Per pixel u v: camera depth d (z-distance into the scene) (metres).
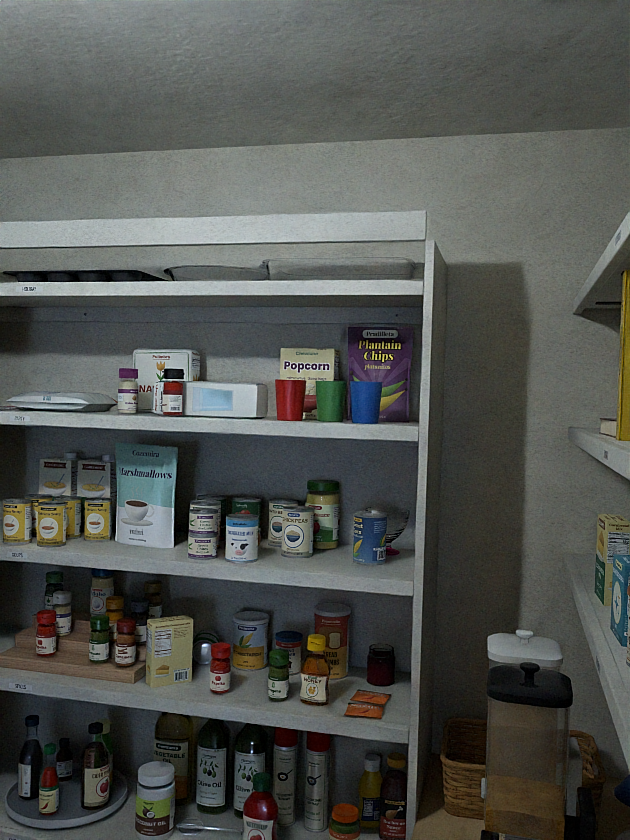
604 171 1.854
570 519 1.891
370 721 1.682
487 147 1.917
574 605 1.894
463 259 1.937
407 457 1.981
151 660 1.831
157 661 1.836
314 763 1.914
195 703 1.757
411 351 1.872
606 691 1.036
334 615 1.910
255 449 2.077
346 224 1.650
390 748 2.010
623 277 1.245
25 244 1.832
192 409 1.807
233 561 1.761
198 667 1.980
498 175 1.912
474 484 1.943
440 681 1.975
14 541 1.895
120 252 2.156
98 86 1.684
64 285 1.810
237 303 1.976
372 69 1.557
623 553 1.392
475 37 1.407
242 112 1.815
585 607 1.386
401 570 1.735
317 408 1.761
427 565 1.705
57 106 1.811
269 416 2.044
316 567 1.740
